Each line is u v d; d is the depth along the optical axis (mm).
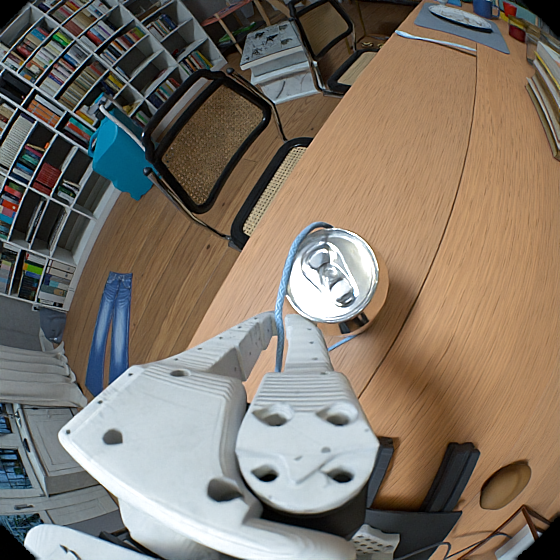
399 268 230
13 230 1318
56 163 1506
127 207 1815
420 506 145
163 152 464
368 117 287
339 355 233
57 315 1836
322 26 580
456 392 177
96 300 1693
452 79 246
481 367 172
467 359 181
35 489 627
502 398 151
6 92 524
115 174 1435
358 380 219
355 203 265
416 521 119
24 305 1695
